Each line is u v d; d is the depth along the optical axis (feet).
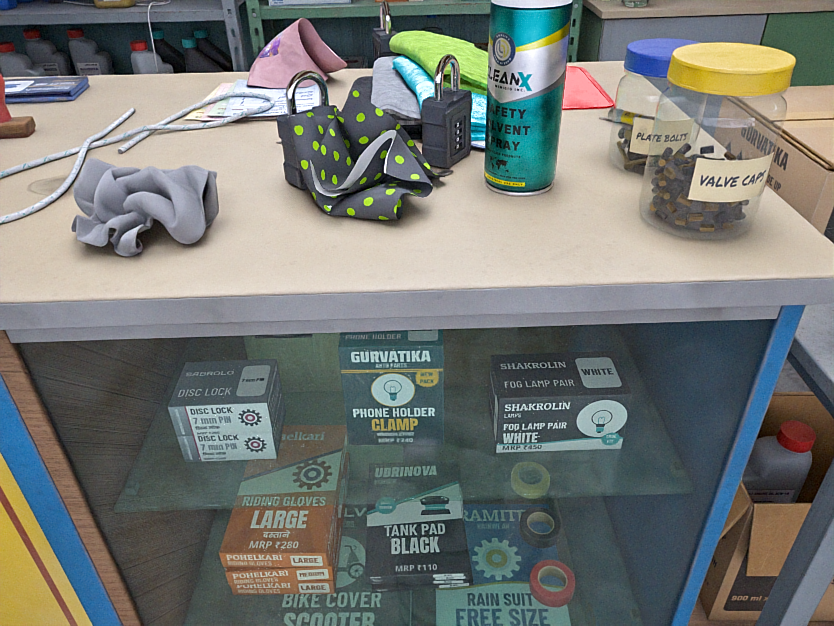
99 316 1.473
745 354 1.768
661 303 1.488
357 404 2.180
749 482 3.305
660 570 2.449
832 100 2.683
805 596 2.244
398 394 2.154
